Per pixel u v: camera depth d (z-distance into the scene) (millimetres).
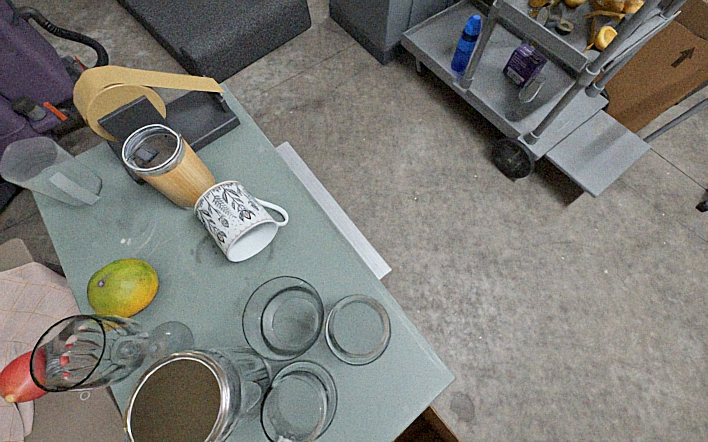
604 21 1058
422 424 1059
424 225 1353
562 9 1065
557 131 1330
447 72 1423
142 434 248
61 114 1147
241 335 429
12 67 1034
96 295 387
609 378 1127
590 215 1383
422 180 1442
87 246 476
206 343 424
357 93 1645
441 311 1212
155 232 486
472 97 1386
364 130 1550
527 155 1282
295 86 1659
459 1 1727
